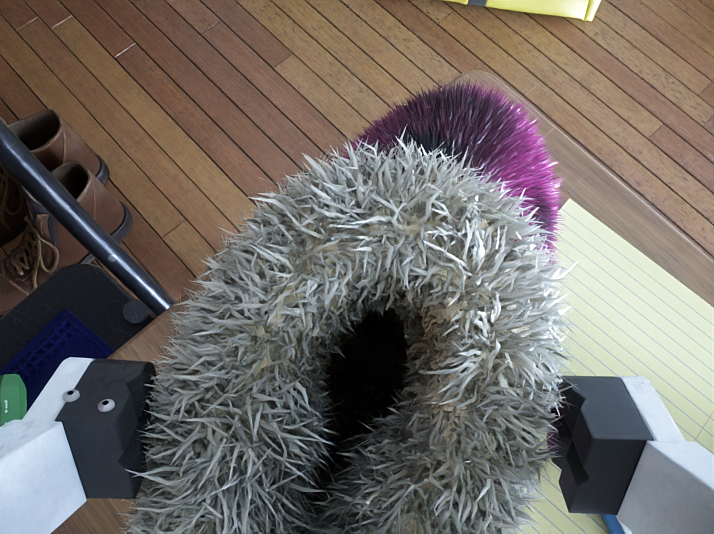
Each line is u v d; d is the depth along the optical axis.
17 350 0.560
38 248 0.960
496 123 0.178
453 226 0.092
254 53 1.242
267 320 0.096
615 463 0.092
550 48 1.272
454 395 0.092
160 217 1.107
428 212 0.091
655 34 1.296
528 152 0.183
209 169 1.144
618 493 0.096
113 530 0.251
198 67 1.226
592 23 1.300
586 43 1.280
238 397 0.098
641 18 1.310
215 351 0.095
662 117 1.220
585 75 1.250
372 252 0.091
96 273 0.589
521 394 0.088
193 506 0.097
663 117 1.220
